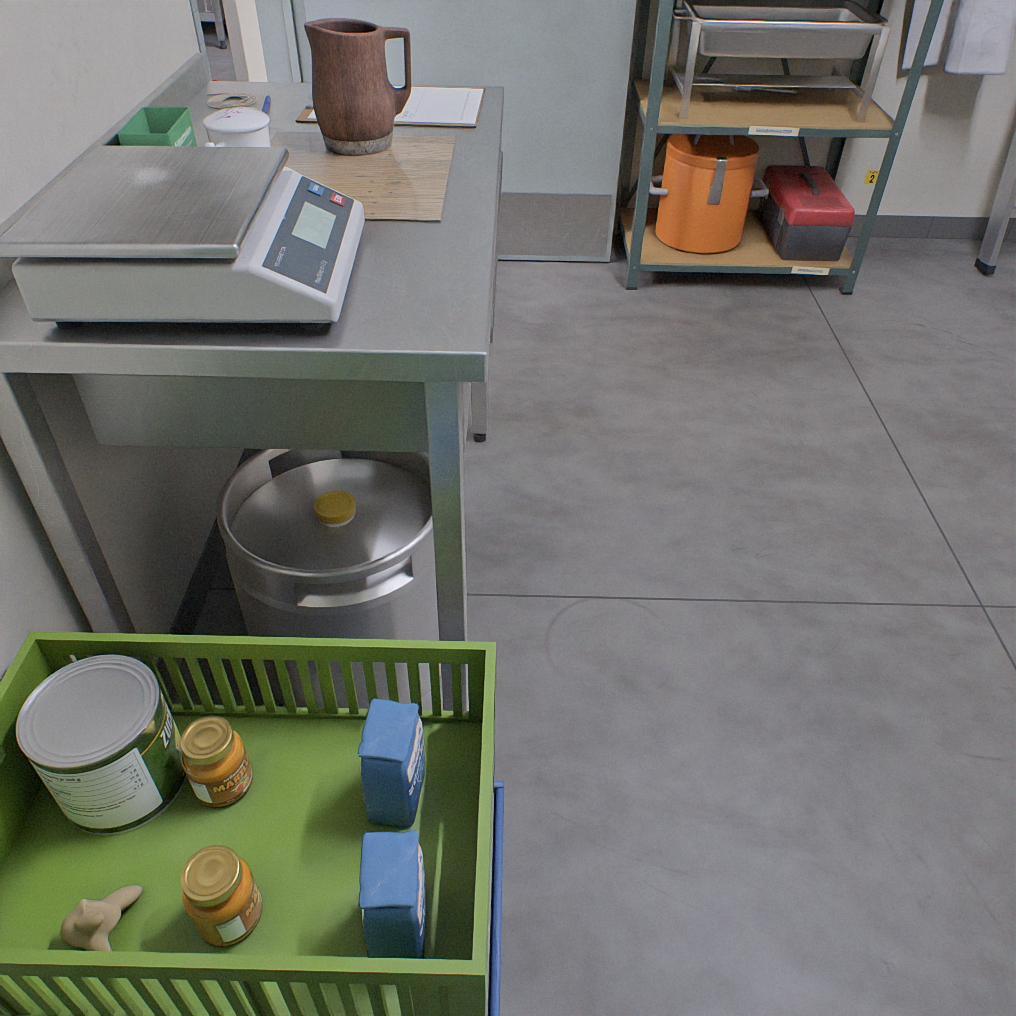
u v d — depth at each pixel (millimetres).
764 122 2493
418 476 1560
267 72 2631
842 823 1407
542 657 1660
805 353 2540
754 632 1716
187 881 865
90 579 1172
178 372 930
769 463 2135
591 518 1969
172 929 928
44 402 1145
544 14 2464
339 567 1364
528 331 2614
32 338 917
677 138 2745
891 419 2288
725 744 1518
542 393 2357
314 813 1032
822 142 2962
